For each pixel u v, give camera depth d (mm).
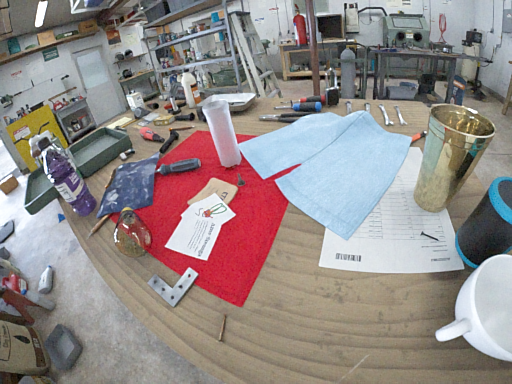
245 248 238
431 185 207
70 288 581
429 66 3437
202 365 92
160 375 305
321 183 333
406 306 120
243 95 806
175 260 221
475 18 2346
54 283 560
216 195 339
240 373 87
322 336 118
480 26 2248
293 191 325
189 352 104
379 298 141
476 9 2221
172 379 300
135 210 315
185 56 2972
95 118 3751
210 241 252
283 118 586
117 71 4244
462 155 156
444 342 64
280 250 230
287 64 4839
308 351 105
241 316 150
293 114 610
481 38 2190
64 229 1041
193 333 127
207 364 94
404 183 289
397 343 86
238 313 154
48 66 2452
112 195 327
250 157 440
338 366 84
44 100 2341
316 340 115
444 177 185
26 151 1893
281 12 4220
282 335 126
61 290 539
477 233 121
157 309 149
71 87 3080
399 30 2954
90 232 253
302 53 4550
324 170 361
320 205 289
